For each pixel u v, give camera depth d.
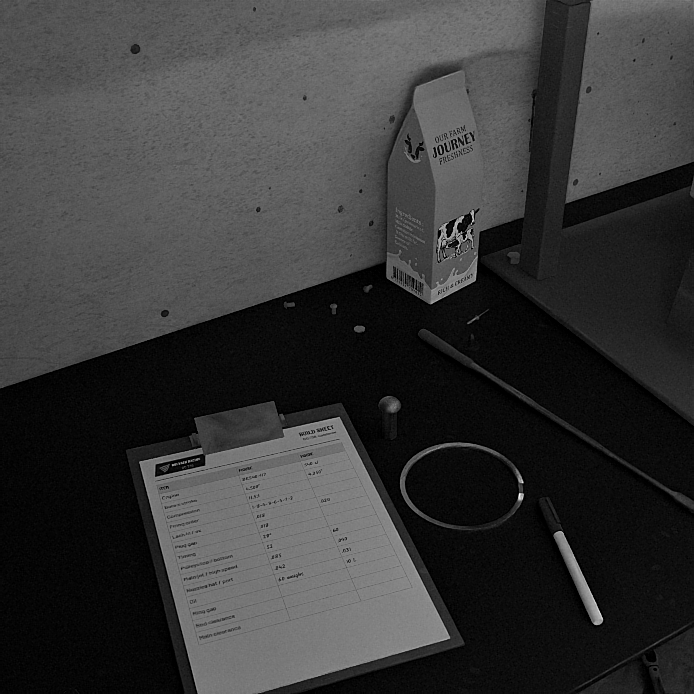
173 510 0.991
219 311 1.259
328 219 1.271
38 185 1.056
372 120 1.227
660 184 1.508
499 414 1.105
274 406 1.088
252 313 1.259
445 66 1.241
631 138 1.476
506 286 1.300
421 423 1.095
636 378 1.142
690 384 1.126
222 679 0.841
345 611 0.894
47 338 1.155
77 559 0.950
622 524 0.978
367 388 1.143
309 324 1.240
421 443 1.070
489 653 0.864
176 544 0.957
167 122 1.093
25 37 0.973
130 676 0.850
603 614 0.894
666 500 1.002
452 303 1.272
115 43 1.020
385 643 0.867
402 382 1.150
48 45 0.988
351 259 1.324
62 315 1.149
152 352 1.199
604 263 1.322
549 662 0.856
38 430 1.093
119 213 1.120
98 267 1.141
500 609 0.900
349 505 0.994
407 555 0.943
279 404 1.123
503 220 1.429
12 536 0.974
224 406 1.121
